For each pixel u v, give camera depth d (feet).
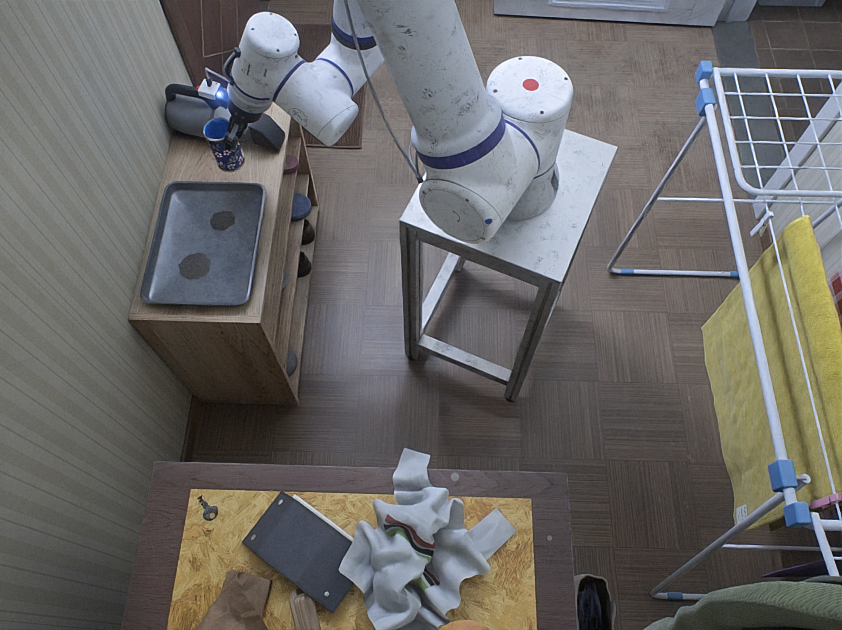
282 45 4.148
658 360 6.958
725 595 1.894
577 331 7.101
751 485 4.693
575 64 8.761
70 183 4.266
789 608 1.640
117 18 4.843
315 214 7.559
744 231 7.644
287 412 6.713
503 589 3.545
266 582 3.506
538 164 4.130
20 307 3.774
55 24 4.052
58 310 4.164
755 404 4.629
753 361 4.667
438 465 6.483
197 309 5.149
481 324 7.136
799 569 3.894
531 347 5.554
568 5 8.880
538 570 3.591
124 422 5.122
